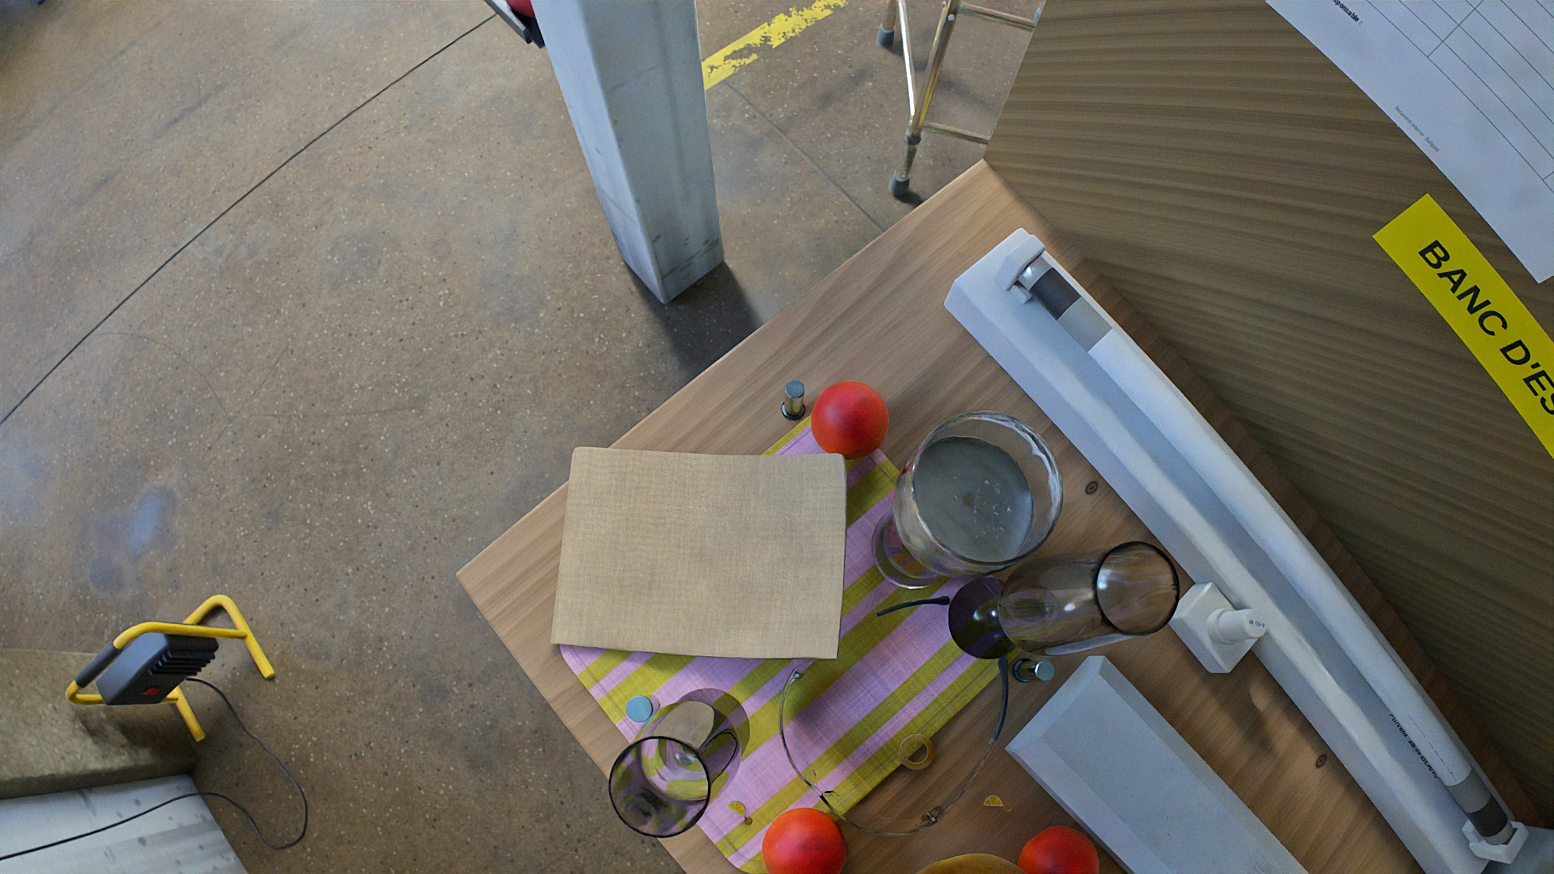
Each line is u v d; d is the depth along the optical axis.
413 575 1.434
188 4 1.830
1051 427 0.602
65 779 0.971
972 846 0.523
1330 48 0.336
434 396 1.525
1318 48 0.343
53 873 0.863
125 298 1.583
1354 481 0.525
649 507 0.577
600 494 0.580
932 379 0.611
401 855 1.299
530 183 1.651
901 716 0.544
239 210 1.640
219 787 1.315
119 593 1.406
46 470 1.472
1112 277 0.627
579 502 0.579
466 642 1.404
